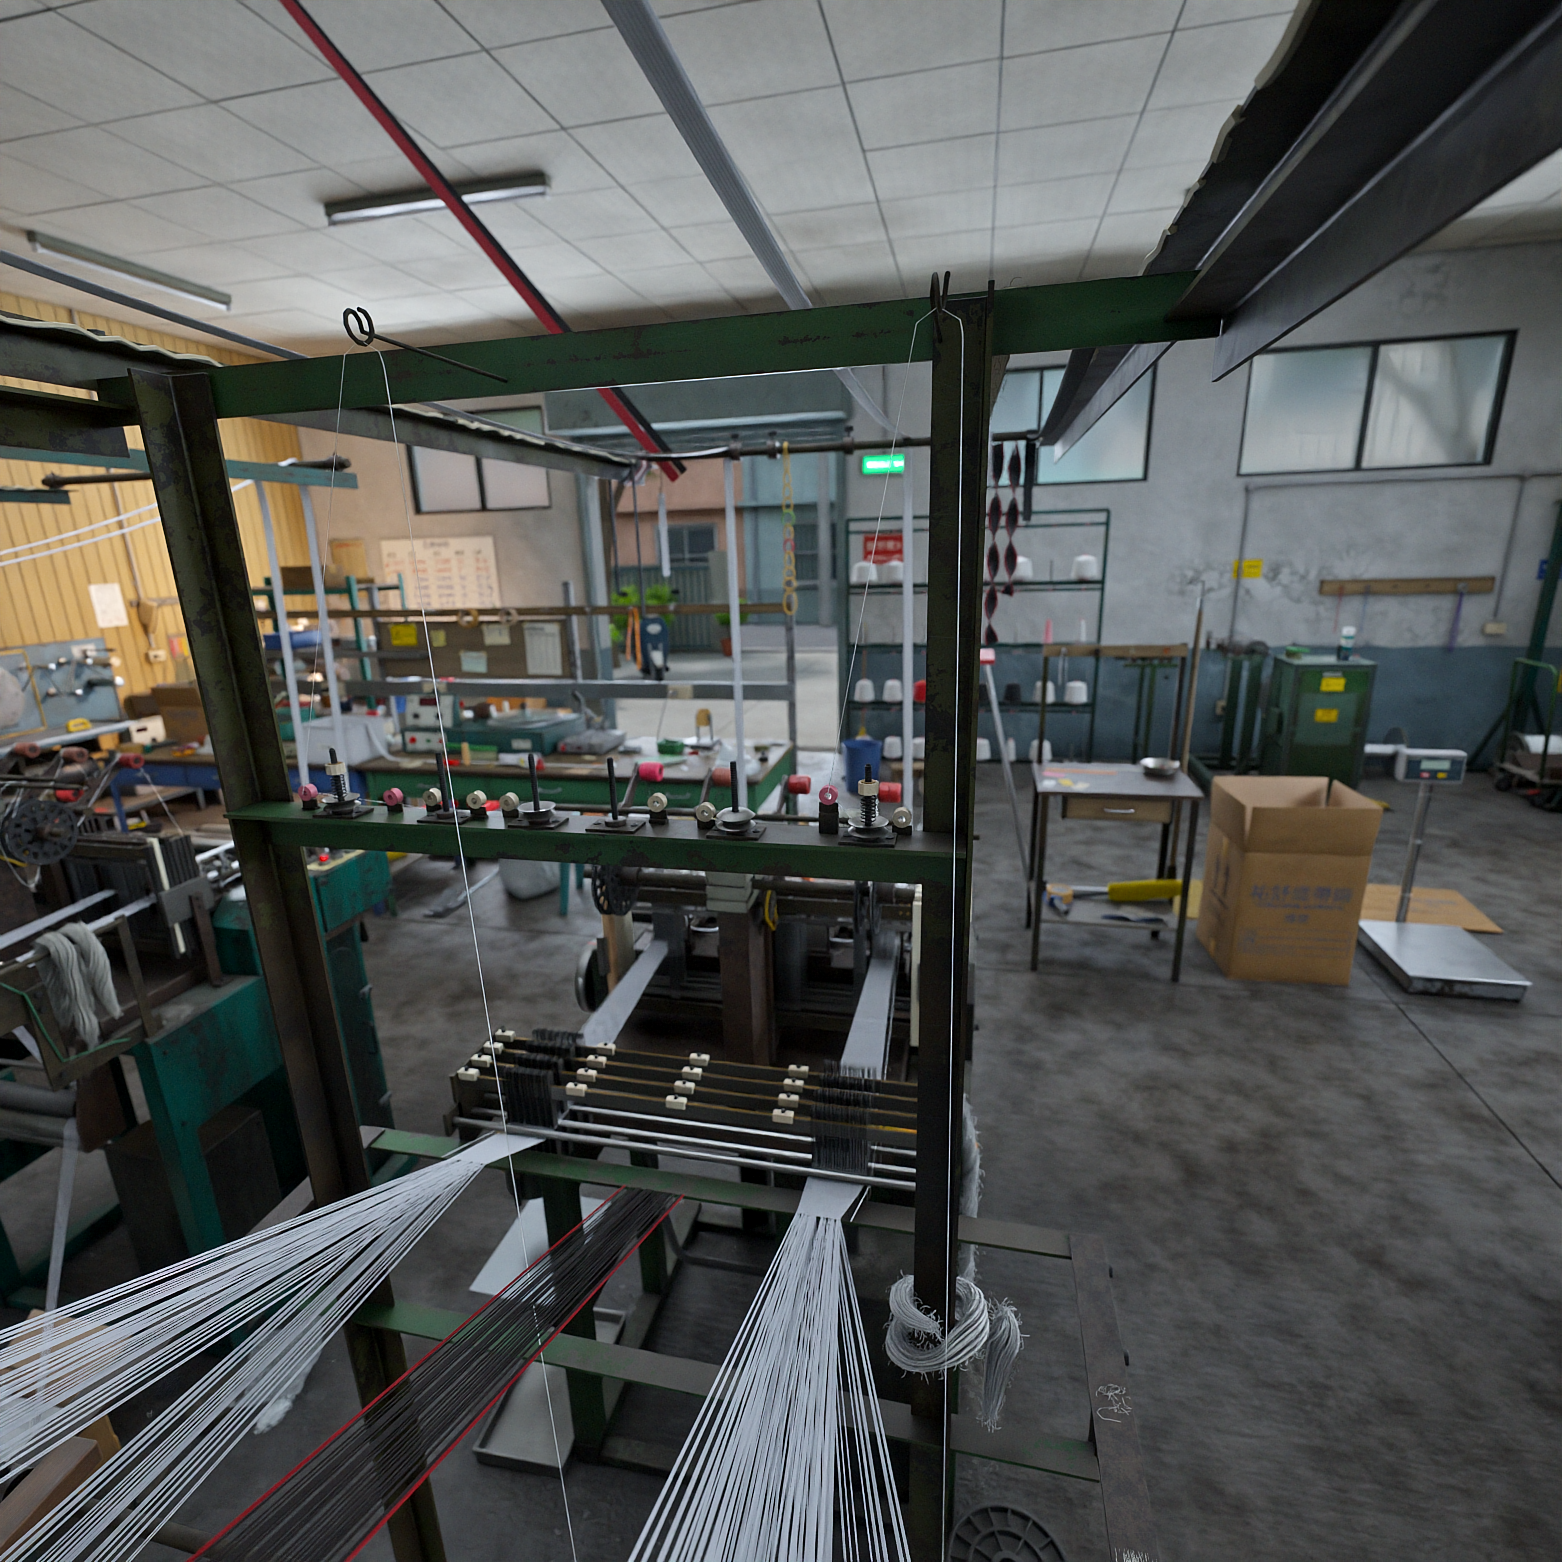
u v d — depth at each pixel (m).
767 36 2.923
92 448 0.740
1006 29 2.927
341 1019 2.249
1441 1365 1.794
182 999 1.808
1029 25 2.909
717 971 1.671
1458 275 5.429
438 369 0.667
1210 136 3.763
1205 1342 1.861
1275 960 3.330
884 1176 1.794
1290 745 5.187
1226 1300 1.961
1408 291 5.511
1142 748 5.832
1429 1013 3.096
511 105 3.319
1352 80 0.356
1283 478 5.967
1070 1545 1.493
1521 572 5.796
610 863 0.743
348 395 0.690
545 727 4.109
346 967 2.254
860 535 6.751
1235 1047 2.928
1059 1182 2.338
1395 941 3.458
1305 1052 2.887
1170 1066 2.834
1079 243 5.065
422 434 1.176
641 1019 1.610
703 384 6.325
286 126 3.425
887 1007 1.297
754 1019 1.290
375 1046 2.341
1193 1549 1.482
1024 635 6.673
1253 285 0.470
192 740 4.669
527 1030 3.170
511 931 4.013
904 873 0.681
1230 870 3.370
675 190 4.150
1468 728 6.135
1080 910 3.492
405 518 7.638
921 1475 0.868
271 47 2.901
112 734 6.097
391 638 4.639
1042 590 5.913
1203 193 0.480
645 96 3.287
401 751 4.274
